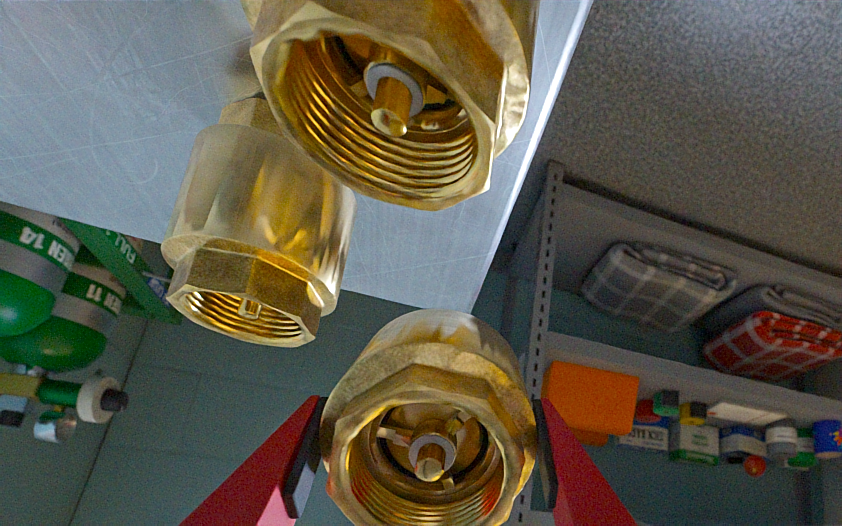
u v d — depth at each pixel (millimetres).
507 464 107
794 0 966
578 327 1741
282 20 77
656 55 1067
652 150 1290
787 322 1617
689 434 1640
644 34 1031
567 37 142
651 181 1388
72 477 1123
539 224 1319
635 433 1589
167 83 169
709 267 1541
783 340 1590
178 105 176
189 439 1257
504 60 91
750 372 1834
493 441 120
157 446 1232
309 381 1386
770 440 1559
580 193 1349
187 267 153
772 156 1287
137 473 1207
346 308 1468
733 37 1027
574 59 1086
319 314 178
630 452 1698
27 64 171
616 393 1323
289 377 1370
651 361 1303
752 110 1171
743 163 1312
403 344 107
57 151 203
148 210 229
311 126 95
